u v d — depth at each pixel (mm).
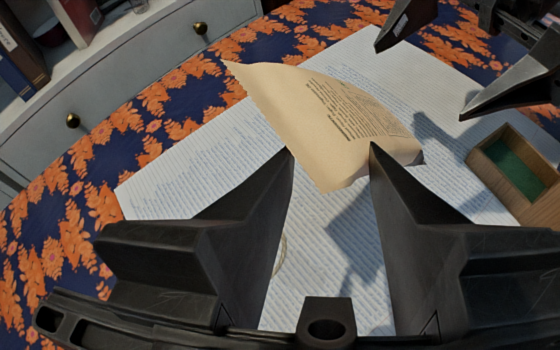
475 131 369
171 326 61
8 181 512
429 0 189
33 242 379
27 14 543
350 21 549
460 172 341
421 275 67
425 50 474
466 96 405
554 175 282
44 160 548
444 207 75
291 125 119
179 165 412
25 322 308
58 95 502
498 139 349
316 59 493
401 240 82
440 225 66
